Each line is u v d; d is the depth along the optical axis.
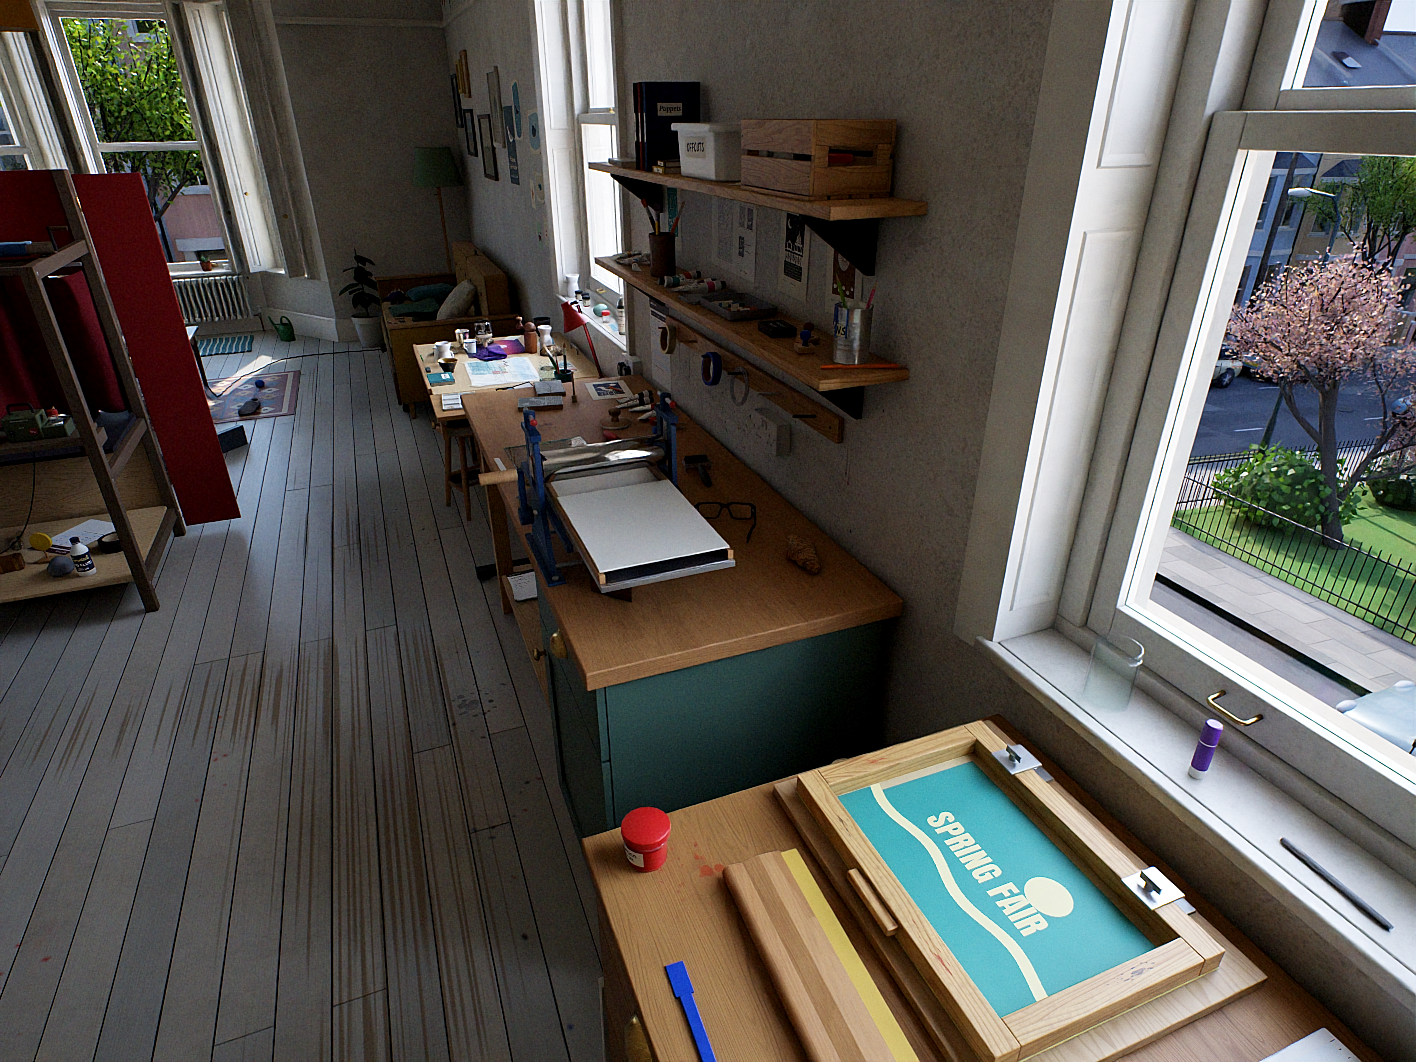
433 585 3.543
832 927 1.075
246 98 6.455
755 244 2.113
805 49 1.738
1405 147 0.904
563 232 4.211
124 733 2.708
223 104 6.826
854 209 1.404
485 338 4.084
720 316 2.007
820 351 1.709
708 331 2.520
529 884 2.167
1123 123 1.118
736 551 1.903
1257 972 1.013
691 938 1.081
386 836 2.314
